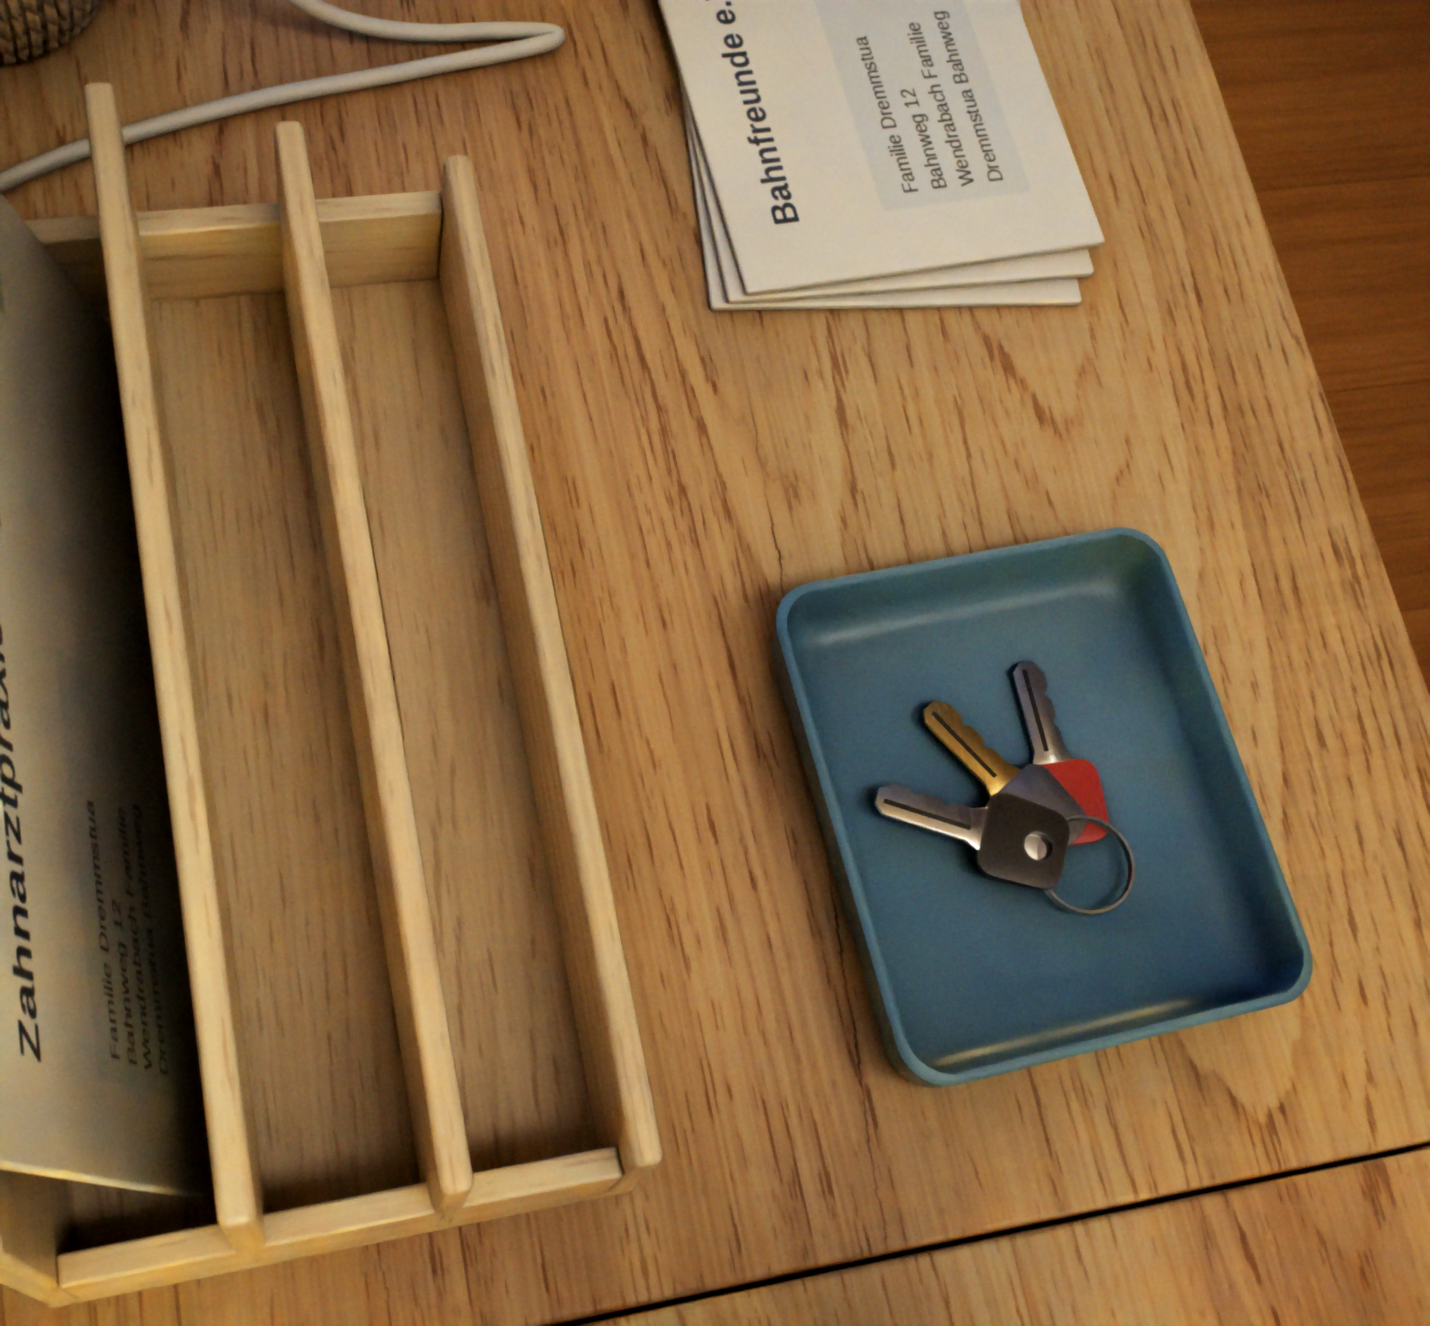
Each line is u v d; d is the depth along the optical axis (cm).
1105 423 55.5
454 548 49.9
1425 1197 48.8
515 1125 44.9
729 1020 47.5
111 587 45.3
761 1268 45.5
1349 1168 48.8
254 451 49.9
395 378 51.3
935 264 55.4
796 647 50.8
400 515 50.0
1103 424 55.5
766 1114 46.8
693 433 53.2
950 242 55.7
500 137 55.5
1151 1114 48.4
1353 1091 49.5
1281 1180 48.4
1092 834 50.2
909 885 49.2
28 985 35.6
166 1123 41.0
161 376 50.2
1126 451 55.3
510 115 55.9
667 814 49.1
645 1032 47.0
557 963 46.5
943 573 50.8
